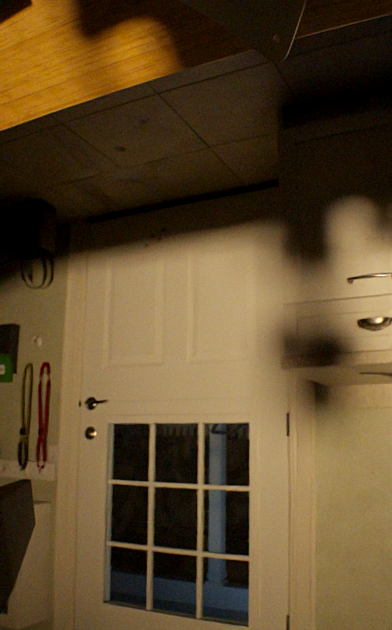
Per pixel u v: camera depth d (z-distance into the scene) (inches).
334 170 68.91
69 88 13.67
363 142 67.81
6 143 84.48
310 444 85.19
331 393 85.21
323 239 67.90
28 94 13.88
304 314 66.90
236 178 96.09
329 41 61.09
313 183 69.89
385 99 70.48
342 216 67.32
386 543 77.80
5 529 3.54
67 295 112.87
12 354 115.61
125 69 12.94
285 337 67.43
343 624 78.03
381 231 64.75
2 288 123.13
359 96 71.28
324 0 10.56
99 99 73.41
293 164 71.32
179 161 90.43
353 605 78.00
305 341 66.22
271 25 9.41
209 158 89.30
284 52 9.56
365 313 63.85
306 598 80.67
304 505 83.80
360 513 80.38
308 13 10.95
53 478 106.00
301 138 71.51
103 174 95.10
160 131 81.44
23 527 3.91
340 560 80.25
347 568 79.55
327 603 79.74
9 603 95.47
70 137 83.06
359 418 83.28
